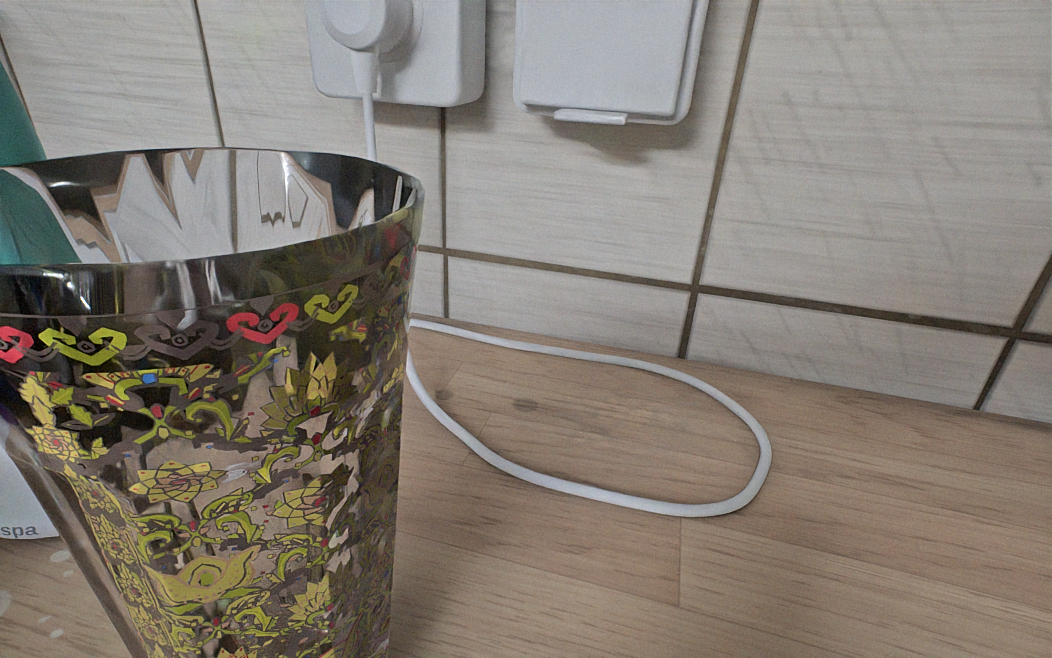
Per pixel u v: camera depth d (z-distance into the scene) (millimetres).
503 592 193
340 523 108
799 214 296
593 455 259
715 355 342
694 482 246
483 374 317
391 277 92
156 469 82
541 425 277
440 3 264
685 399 304
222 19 339
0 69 175
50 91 395
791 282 312
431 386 304
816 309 316
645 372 327
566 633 181
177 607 99
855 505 239
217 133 373
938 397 317
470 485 238
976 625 193
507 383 310
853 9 255
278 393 83
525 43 253
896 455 270
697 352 345
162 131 384
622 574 202
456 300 376
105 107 389
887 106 266
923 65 257
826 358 325
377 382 100
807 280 309
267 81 348
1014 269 281
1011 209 271
